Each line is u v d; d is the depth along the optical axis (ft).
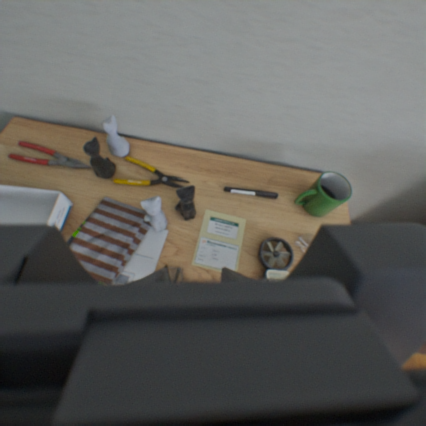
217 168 2.059
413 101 1.467
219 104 1.708
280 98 1.588
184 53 1.411
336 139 1.841
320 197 1.722
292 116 1.707
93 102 1.872
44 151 1.915
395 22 1.126
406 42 1.192
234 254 1.729
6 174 1.828
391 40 1.194
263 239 1.809
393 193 2.369
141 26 1.311
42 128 2.055
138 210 1.800
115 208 1.772
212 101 1.693
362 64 1.317
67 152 1.973
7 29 1.441
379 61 1.290
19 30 1.436
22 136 1.997
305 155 2.059
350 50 1.263
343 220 1.958
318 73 1.399
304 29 1.208
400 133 1.699
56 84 1.766
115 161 1.983
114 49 1.454
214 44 1.339
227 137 2.002
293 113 1.682
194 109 1.783
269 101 1.622
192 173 2.009
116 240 1.641
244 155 2.183
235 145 2.078
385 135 1.735
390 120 1.614
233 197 1.947
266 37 1.267
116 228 1.680
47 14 1.329
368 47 1.237
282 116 1.720
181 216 1.824
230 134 1.965
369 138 1.783
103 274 1.526
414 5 1.060
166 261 1.660
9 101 2.005
